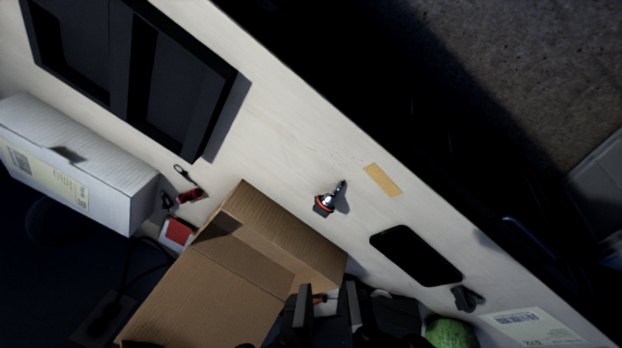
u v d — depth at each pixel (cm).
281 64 25.6
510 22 87.3
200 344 45.8
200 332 46.0
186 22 25.4
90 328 56.2
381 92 87.2
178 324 44.8
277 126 31.0
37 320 54.2
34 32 28.3
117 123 39.0
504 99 103.6
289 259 52.7
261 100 29.1
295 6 81.5
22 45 33.6
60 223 63.8
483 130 114.3
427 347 10.1
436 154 84.6
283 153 33.7
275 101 28.7
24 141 36.9
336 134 29.4
